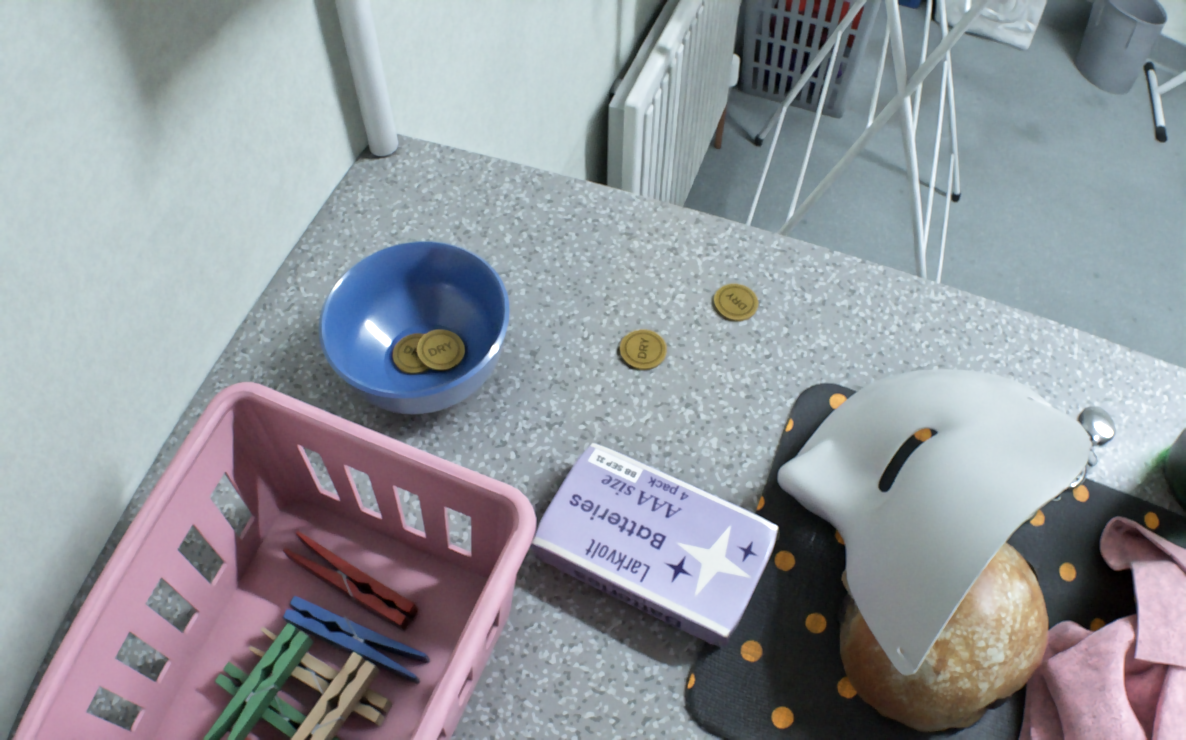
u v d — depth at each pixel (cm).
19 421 35.6
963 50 210.8
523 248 54.5
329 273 53.6
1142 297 167.9
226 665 39.2
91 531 42.7
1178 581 38.4
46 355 36.4
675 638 41.6
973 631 35.0
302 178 53.5
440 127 70.3
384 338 49.9
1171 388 48.9
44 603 39.8
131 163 38.4
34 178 32.6
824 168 185.8
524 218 55.8
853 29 173.0
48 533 39.2
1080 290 168.6
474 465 46.6
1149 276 171.1
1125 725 34.7
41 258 34.5
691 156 148.8
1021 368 49.7
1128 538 42.6
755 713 39.3
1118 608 41.3
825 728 38.8
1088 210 181.0
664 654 41.2
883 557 37.0
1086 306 166.4
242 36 43.2
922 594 34.9
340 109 55.1
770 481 45.8
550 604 42.5
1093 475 45.8
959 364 49.9
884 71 204.6
